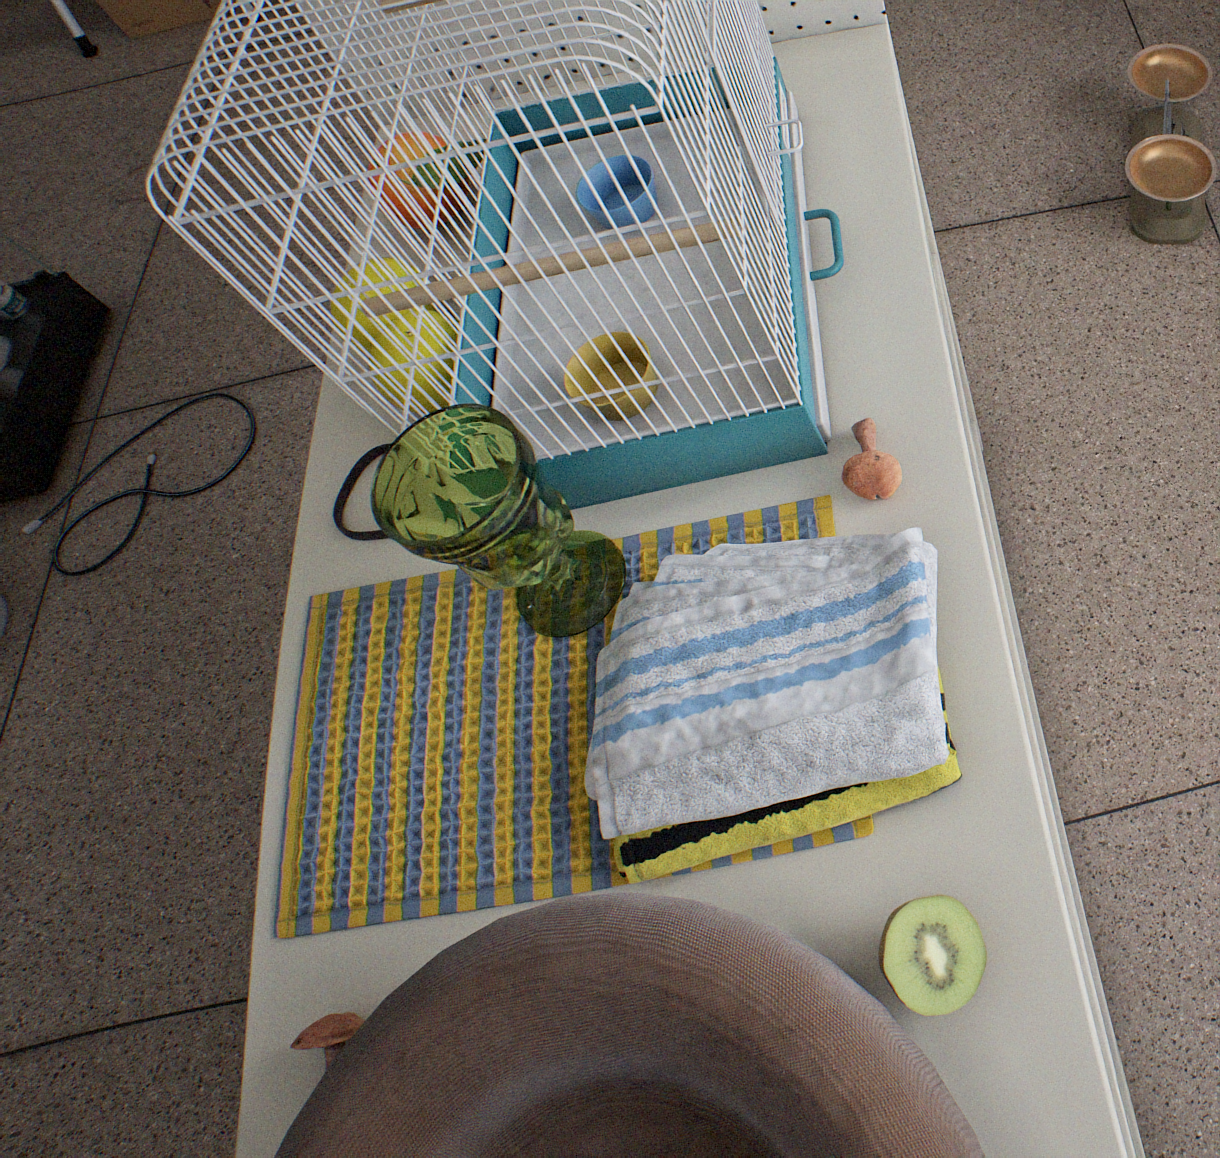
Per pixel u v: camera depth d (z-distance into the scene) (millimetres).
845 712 528
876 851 538
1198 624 1391
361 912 493
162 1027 1023
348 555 603
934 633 574
